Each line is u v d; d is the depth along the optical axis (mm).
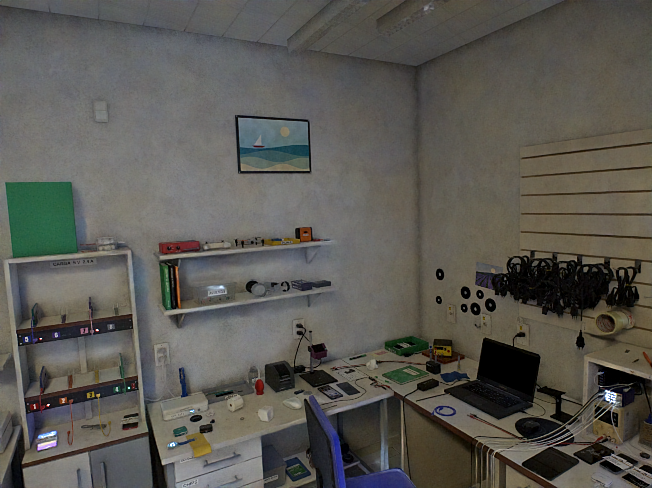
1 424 1825
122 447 1971
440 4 1915
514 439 1844
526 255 2347
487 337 2657
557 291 2036
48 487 1836
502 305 2538
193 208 2364
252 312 2570
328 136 2734
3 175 1946
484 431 1918
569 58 2067
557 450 1735
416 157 3085
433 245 3021
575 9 2021
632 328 1897
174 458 1814
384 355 2917
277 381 2389
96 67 2094
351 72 2782
